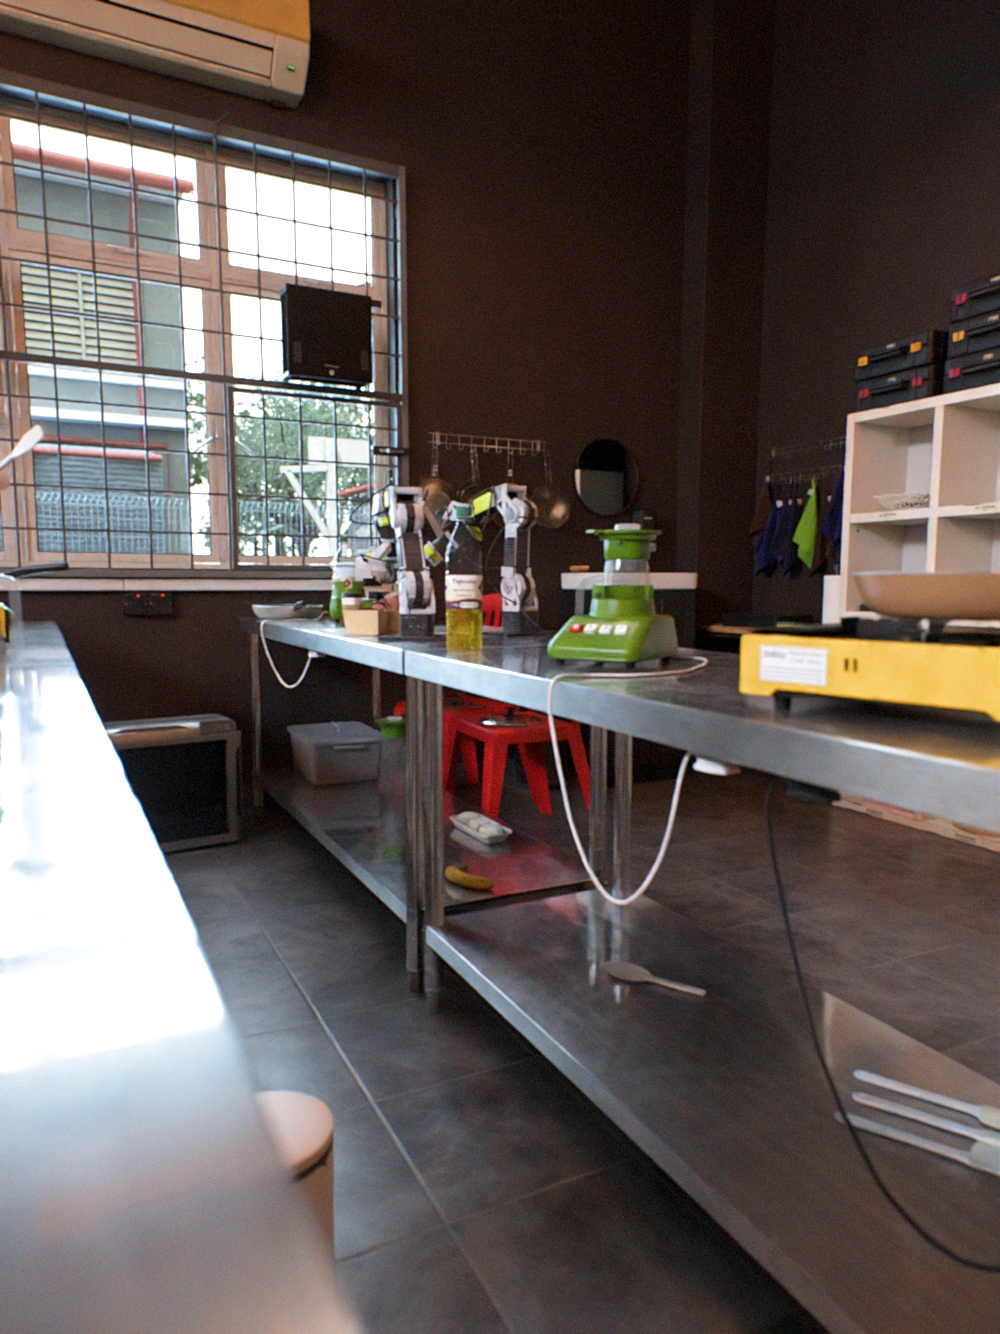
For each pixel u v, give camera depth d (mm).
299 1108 1165
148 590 3503
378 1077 1743
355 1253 1300
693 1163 1183
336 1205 1396
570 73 4128
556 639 1623
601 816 2274
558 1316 1193
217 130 3433
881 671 964
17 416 3332
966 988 2137
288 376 3549
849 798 3804
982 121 3496
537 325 4164
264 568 3653
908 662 942
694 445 4472
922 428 3747
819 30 4171
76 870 486
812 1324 1187
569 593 4269
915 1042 1493
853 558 3725
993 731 932
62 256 3357
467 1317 1191
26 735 898
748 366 4530
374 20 3711
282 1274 207
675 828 3461
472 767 4168
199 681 3619
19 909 430
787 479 4431
